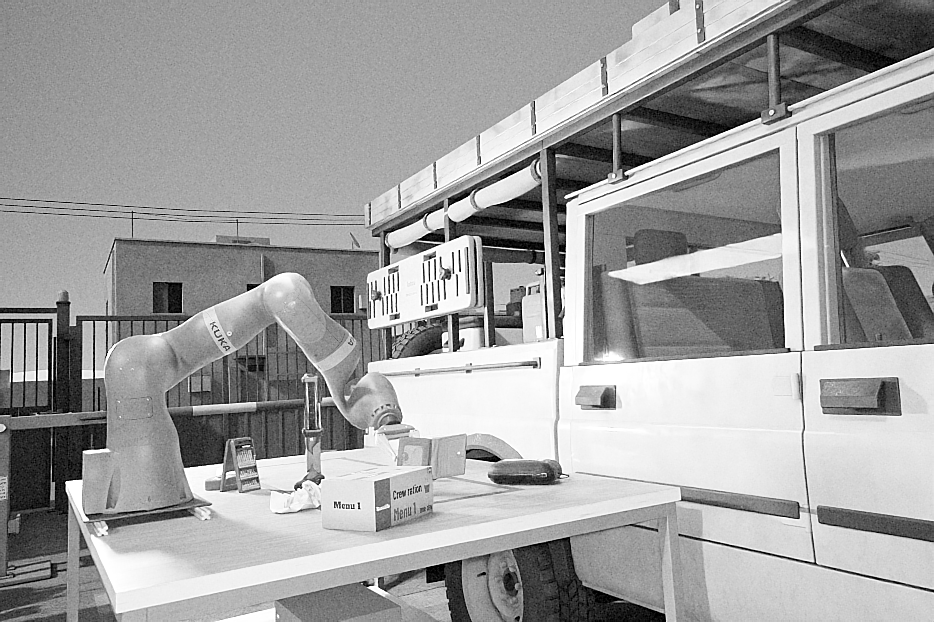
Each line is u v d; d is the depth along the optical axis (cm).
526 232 425.9
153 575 122.5
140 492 176.3
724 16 189.2
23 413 768.4
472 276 293.5
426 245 410.3
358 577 135.2
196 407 557.9
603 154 277.0
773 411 171.2
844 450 154.2
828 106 169.6
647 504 175.0
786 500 165.9
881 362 150.1
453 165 314.4
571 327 243.5
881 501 147.4
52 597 432.3
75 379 782.0
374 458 290.8
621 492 178.6
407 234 364.0
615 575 217.3
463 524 149.5
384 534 144.0
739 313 272.1
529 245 456.3
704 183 235.6
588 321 238.3
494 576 288.7
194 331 186.4
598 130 257.5
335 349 195.5
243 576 123.4
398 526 151.1
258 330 194.6
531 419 255.0
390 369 366.8
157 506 176.8
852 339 182.8
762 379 174.5
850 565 153.0
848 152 209.0
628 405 213.1
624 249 260.6
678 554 180.0
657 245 254.4
